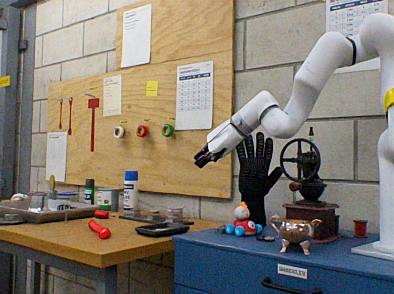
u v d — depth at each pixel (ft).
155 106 6.403
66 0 8.238
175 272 3.902
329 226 3.890
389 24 3.259
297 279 3.126
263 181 4.544
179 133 6.060
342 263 3.011
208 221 5.533
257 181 4.529
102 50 7.425
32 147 8.785
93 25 7.632
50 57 8.506
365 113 4.459
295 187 3.688
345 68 4.614
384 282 2.738
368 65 4.460
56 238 4.227
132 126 6.715
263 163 4.566
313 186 3.846
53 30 8.507
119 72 6.989
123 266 6.789
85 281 7.406
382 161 3.395
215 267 3.612
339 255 3.263
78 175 7.581
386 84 3.353
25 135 9.000
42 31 8.756
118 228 4.878
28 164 8.860
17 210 5.339
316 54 3.594
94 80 7.417
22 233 4.467
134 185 6.098
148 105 6.503
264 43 5.302
